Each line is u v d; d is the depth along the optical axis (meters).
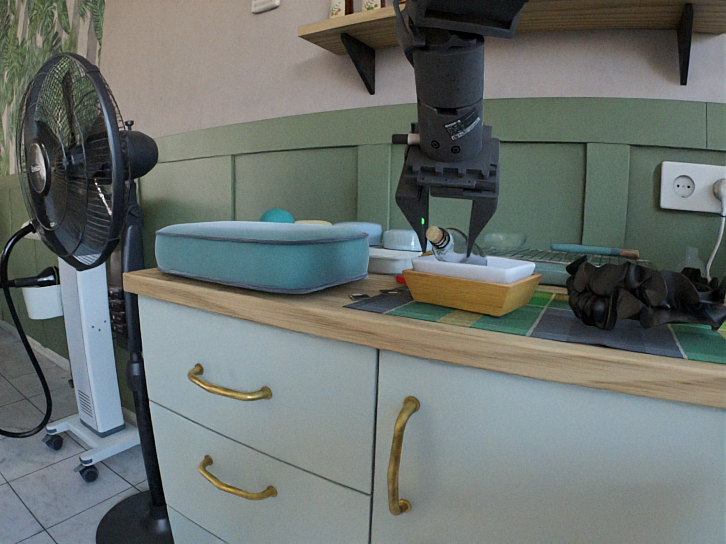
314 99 1.011
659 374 0.294
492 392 0.389
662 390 0.293
